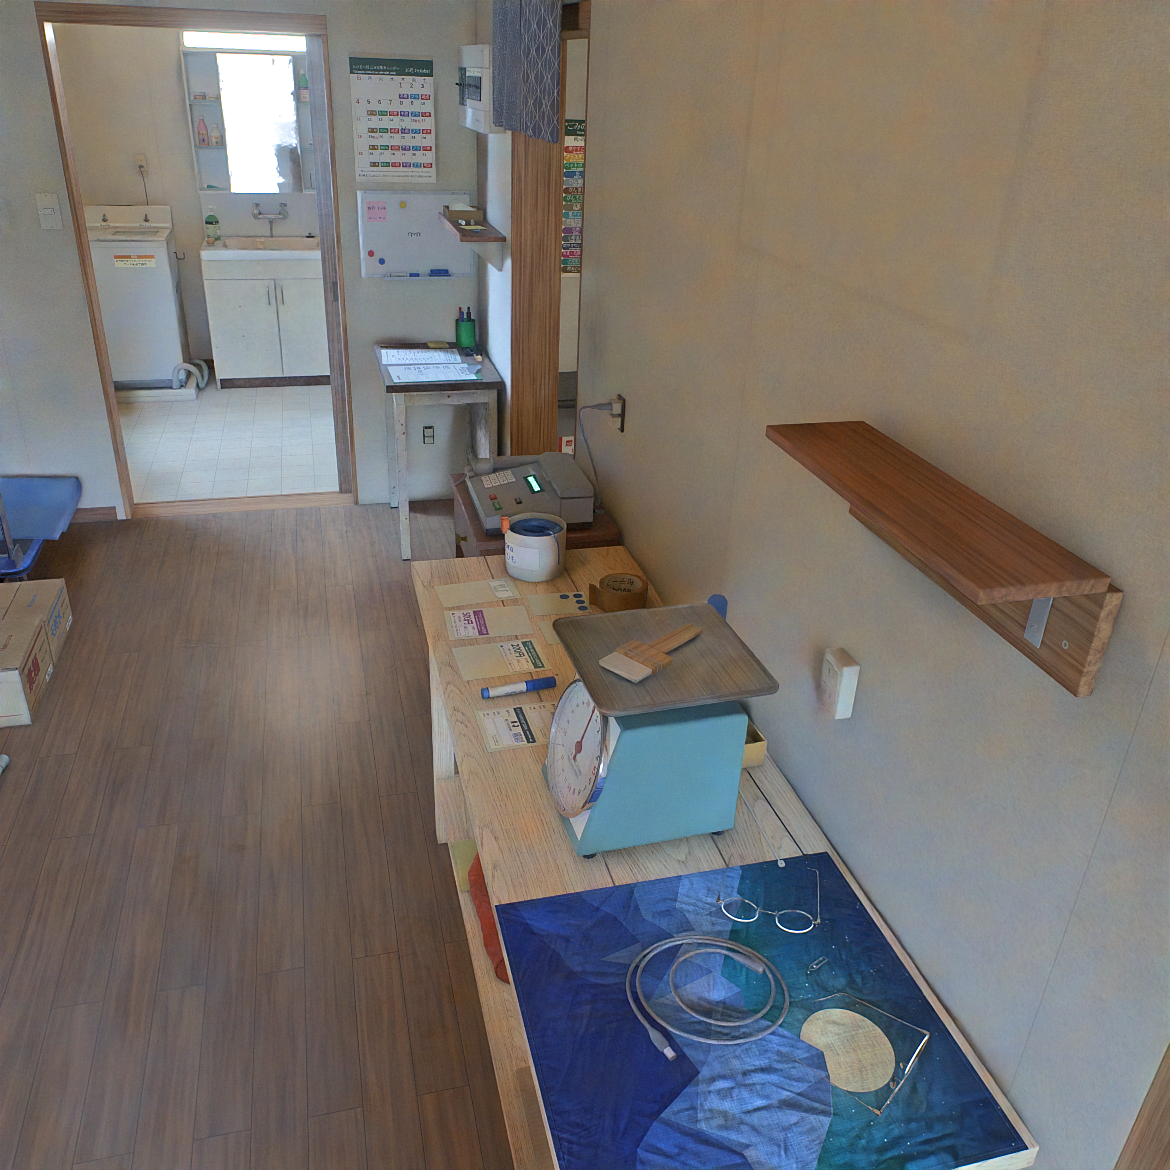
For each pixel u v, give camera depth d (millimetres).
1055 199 947
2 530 3429
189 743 2882
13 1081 1914
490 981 1918
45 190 3649
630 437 2310
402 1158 1811
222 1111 1878
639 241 2134
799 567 1531
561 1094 1098
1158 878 893
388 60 3742
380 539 4166
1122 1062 953
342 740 2923
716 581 1866
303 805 2662
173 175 5817
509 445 3797
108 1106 1877
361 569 3913
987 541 952
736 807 1545
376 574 3880
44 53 3467
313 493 4582
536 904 1348
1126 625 906
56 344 3885
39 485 3979
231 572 3849
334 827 2590
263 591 3721
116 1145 1810
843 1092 1113
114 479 4168
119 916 2294
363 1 3640
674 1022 1188
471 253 4123
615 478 2456
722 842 1473
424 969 2194
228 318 5760
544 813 1516
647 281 2105
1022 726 1057
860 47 1248
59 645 3284
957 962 1207
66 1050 1979
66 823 2563
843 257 1330
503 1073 1743
